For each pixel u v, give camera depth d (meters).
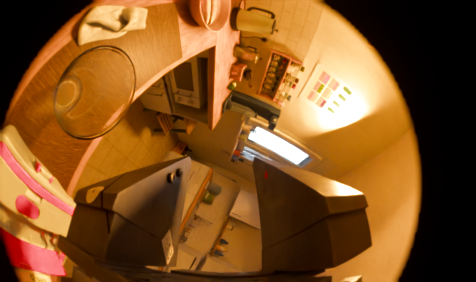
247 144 1.616
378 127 0.334
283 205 0.054
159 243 0.058
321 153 1.090
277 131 1.196
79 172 0.201
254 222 2.133
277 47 0.479
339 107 0.564
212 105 0.803
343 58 0.216
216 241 2.361
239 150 1.845
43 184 0.067
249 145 1.614
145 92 0.922
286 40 0.391
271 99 0.880
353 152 0.753
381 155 0.431
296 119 0.965
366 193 0.617
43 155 0.096
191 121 1.510
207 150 2.399
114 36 0.089
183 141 2.500
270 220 0.069
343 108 0.540
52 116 0.087
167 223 0.068
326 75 0.439
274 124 0.922
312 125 0.902
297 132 1.085
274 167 0.066
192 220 2.465
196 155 2.825
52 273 0.053
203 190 2.152
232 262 2.237
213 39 0.348
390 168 0.301
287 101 0.862
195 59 0.551
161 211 0.061
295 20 0.200
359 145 0.641
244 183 2.683
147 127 1.508
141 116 1.307
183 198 0.100
